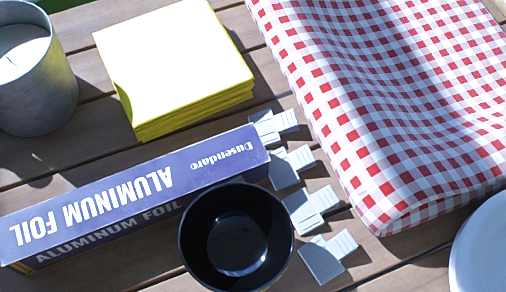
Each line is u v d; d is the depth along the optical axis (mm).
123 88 617
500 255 540
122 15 730
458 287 520
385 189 532
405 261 578
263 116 644
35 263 526
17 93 541
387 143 559
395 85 659
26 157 616
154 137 632
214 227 557
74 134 634
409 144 568
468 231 536
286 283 552
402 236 581
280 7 663
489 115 638
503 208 553
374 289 551
